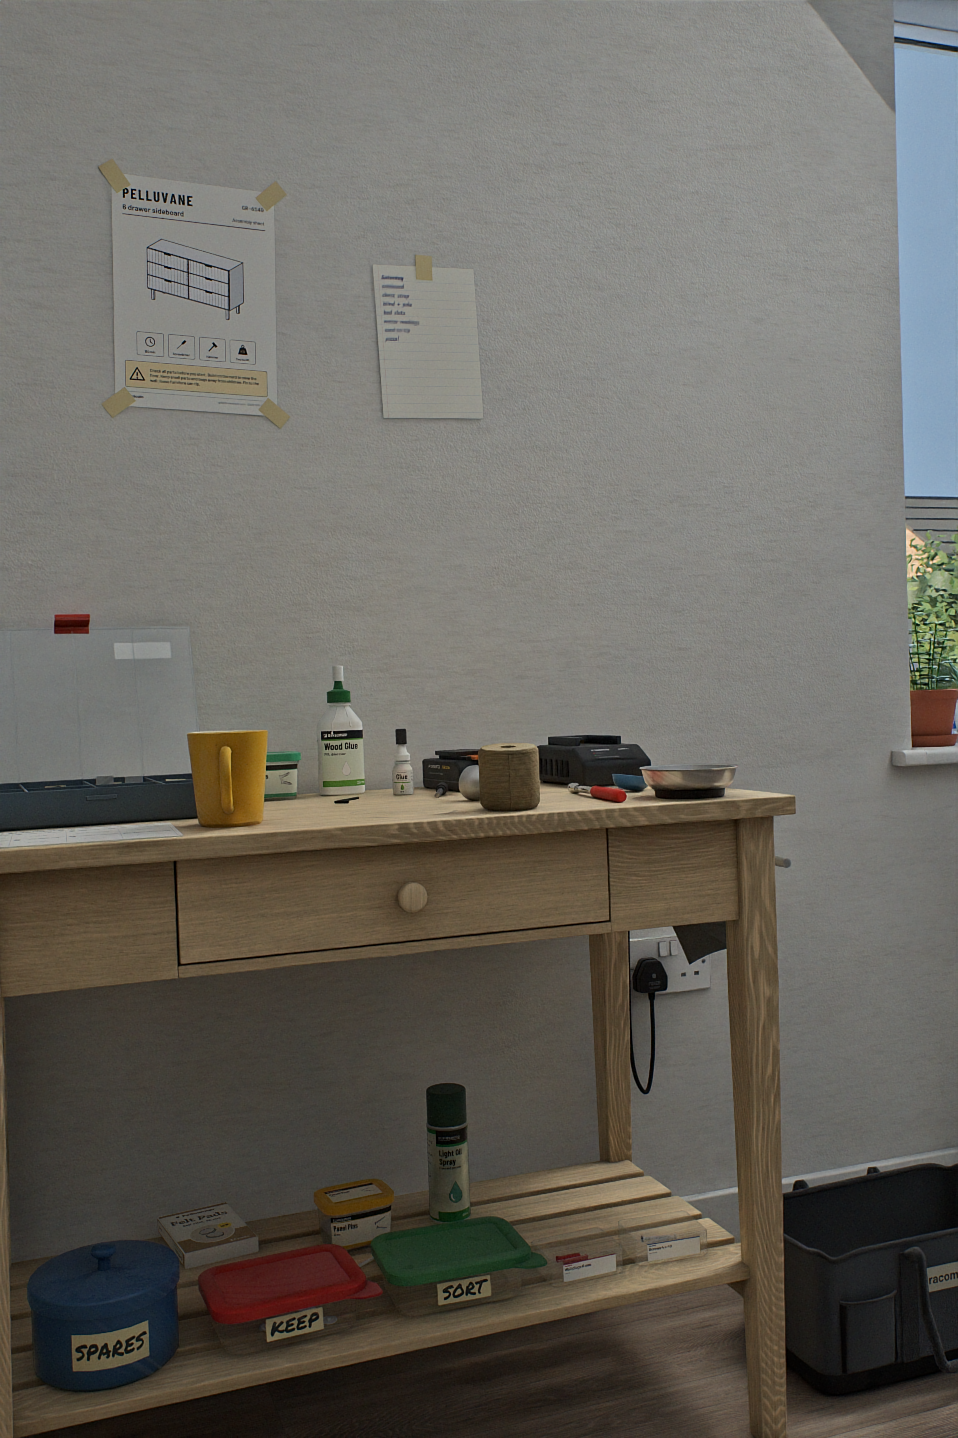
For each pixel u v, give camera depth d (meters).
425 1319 1.393
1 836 1.285
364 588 1.792
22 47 1.636
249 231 1.734
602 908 1.411
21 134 1.636
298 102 1.756
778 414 2.017
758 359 2.004
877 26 2.072
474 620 1.848
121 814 1.392
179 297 1.703
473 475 1.846
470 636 1.846
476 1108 1.855
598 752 1.695
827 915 2.055
